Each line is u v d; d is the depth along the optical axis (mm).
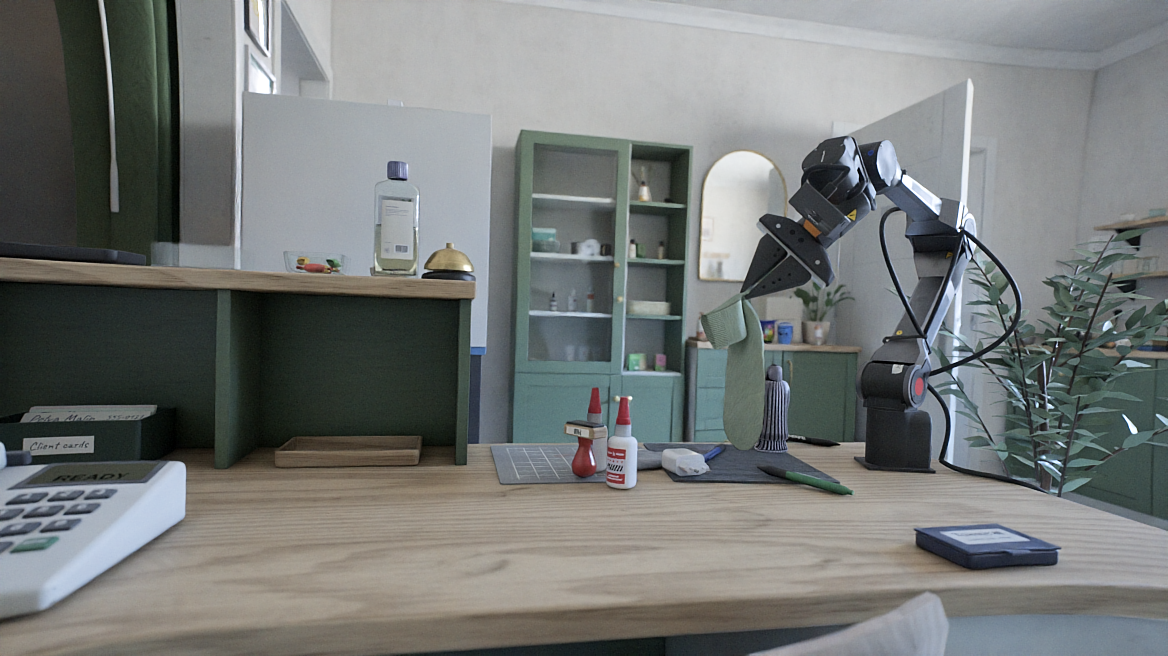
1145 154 4026
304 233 1713
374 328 1032
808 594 533
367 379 1033
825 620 536
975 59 4158
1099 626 606
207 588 504
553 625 491
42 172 2065
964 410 4301
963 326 4327
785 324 3532
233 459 890
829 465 1017
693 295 3857
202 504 712
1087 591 586
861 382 1031
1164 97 3980
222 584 511
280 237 1703
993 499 849
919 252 1138
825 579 562
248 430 952
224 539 608
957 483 930
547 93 3638
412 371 1046
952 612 560
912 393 981
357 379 1030
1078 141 4343
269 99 1685
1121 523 775
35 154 2061
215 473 844
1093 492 3711
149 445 876
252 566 548
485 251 1802
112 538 528
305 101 1701
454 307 1055
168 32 1968
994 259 1026
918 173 3344
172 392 978
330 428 1025
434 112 1763
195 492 756
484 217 1798
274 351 1004
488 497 772
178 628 443
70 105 1864
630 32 3718
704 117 3826
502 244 3621
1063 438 1030
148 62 1855
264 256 1697
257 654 450
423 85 3505
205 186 1948
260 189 1689
